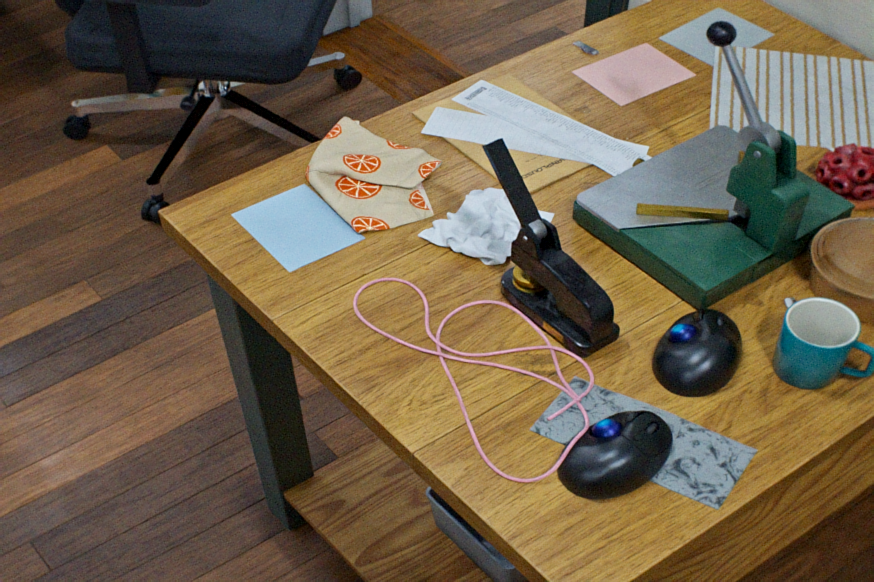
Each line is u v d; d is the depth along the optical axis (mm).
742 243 1496
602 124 1735
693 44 1869
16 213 2862
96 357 2548
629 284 1516
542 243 1425
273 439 1993
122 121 3097
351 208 1603
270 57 2514
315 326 1474
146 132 3064
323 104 3132
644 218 1529
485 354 1435
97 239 2796
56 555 2214
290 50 2520
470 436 1357
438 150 1698
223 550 2221
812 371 1364
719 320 1422
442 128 1724
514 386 1406
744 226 1570
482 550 1931
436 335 1458
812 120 1736
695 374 1372
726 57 1378
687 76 1811
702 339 1390
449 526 2002
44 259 2753
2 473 2342
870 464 2149
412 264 1545
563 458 1304
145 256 2755
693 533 1265
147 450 2380
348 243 1571
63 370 2524
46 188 2922
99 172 2960
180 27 2544
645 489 1305
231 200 1632
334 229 1589
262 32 2525
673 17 1922
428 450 1345
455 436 1357
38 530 2251
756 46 1866
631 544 1257
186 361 2538
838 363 1358
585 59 1844
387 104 3128
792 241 1497
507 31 3350
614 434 1313
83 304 2654
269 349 1815
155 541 2235
